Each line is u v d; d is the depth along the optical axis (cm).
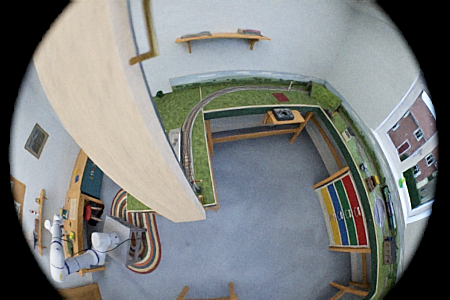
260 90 121.6
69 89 6.6
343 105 112.3
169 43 77.7
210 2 51.9
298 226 127.8
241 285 94.2
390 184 51.6
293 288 83.8
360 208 70.8
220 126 191.5
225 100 110.9
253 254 114.7
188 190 35.6
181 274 99.9
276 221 133.6
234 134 198.3
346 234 82.2
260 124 203.4
